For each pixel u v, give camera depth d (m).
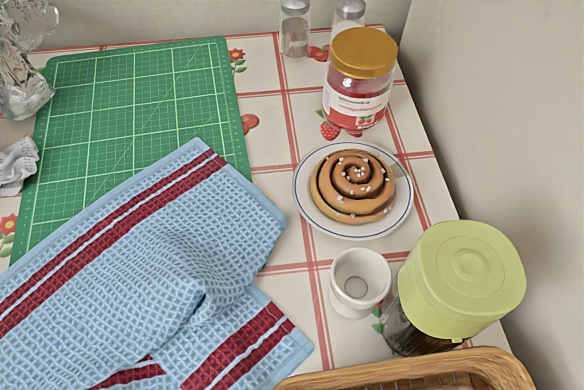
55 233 0.405
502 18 0.350
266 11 0.581
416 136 0.477
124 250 0.394
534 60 0.316
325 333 0.356
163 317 0.332
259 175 0.448
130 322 0.339
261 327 0.357
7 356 0.337
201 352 0.338
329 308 0.368
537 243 0.334
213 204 0.422
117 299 0.348
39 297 0.370
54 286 0.376
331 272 0.328
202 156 0.456
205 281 0.333
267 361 0.341
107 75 0.534
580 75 0.273
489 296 0.242
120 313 0.344
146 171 0.446
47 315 0.356
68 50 0.566
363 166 0.398
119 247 0.397
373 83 0.435
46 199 0.430
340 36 0.427
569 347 0.309
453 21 0.433
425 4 0.496
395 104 0.505
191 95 0.512
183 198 0.427
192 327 0.345
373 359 0.344
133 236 0.402
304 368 0.341
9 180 0.434
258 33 0.583
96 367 0.319
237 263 0.380
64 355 0.338
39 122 0.490
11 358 0.336
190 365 0.334
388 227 0.397
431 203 0.427
